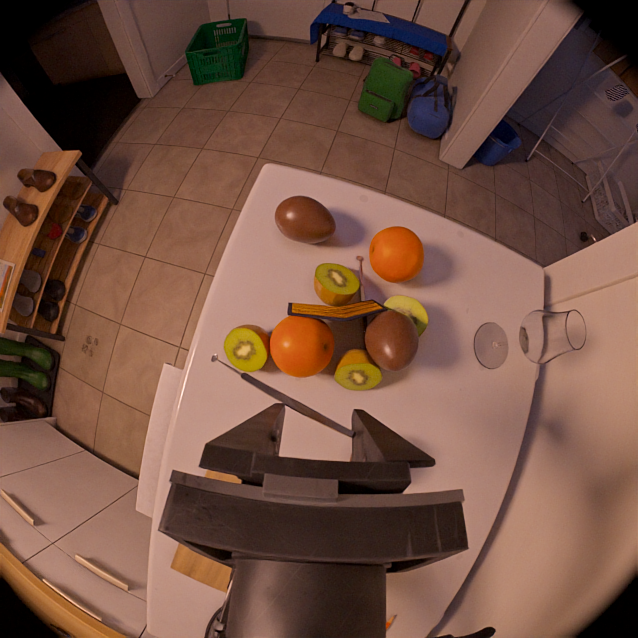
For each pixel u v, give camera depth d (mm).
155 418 347
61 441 867
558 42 437
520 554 305
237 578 69
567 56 817
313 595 58
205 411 338
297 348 292
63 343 1104
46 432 846
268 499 80
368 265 387
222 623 144
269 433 122
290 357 295
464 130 1167
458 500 79
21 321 861
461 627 295
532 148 1611
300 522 74
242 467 88
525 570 271
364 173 1381
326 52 1482
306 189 399
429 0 948
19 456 566
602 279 327
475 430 361
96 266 1185
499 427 365
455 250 404
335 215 395
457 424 361
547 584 209
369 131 1442
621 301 288
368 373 322
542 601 191
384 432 131
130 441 1070
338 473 84
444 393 366
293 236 348
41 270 910
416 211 409
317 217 332
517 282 407
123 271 1195
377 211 402
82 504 590
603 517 192
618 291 296
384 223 400
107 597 304
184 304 1197
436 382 368
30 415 983
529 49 554
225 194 1299
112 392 1098
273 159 1354
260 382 204
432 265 396
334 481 82
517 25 537
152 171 1295
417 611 299
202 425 334
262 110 1415
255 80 1468
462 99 1206
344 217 396
